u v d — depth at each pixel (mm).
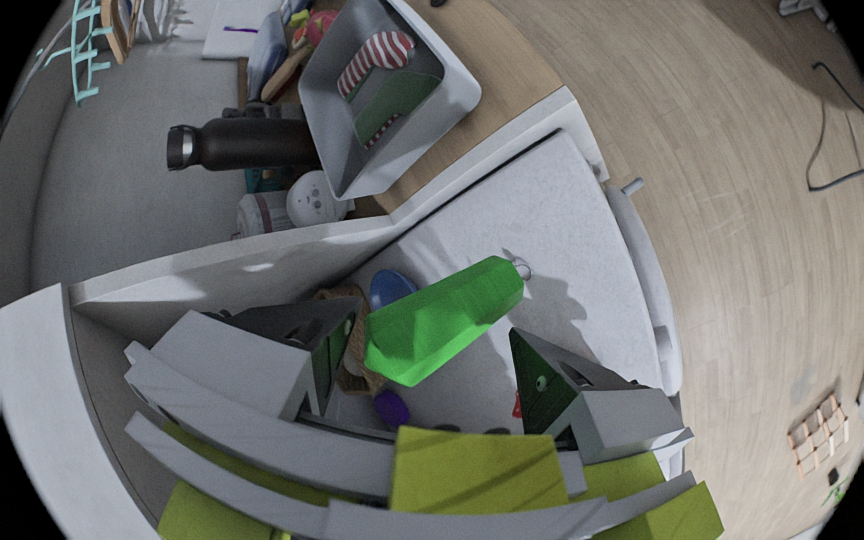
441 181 283
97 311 91
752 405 513
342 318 91
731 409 595
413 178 306
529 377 99
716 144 542
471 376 367
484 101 229
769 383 458
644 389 69
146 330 192
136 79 285
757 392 503
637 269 327
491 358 338
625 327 225
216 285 217
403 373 103
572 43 758
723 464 574
